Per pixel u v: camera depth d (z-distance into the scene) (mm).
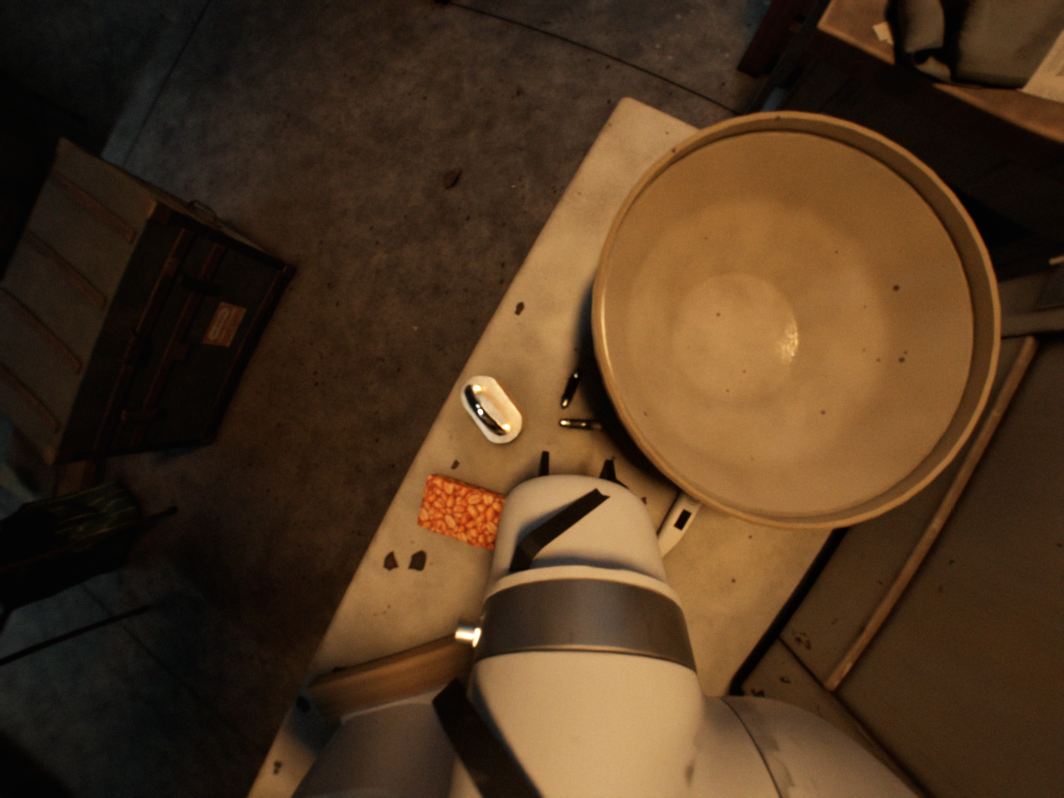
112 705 1342
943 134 307
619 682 76
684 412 221
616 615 90
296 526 1202
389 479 1159
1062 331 150
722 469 195
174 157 1279
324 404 1186
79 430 763
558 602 94
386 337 1159
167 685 1297
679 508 236
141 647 1313
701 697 85
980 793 109
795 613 222
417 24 1151
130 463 1304
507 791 60
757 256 224
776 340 232
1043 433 143
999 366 170
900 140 338
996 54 241
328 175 1186
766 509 169
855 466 178
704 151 171
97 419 796
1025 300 171
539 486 146
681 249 218
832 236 199
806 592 235
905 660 150
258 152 1224
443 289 1137
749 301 234
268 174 1217
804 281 219
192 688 1279
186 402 1048
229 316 1045
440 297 1138
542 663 82
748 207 206
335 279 1181
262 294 1120
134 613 1247
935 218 157
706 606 243
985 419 166
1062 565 119
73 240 725
